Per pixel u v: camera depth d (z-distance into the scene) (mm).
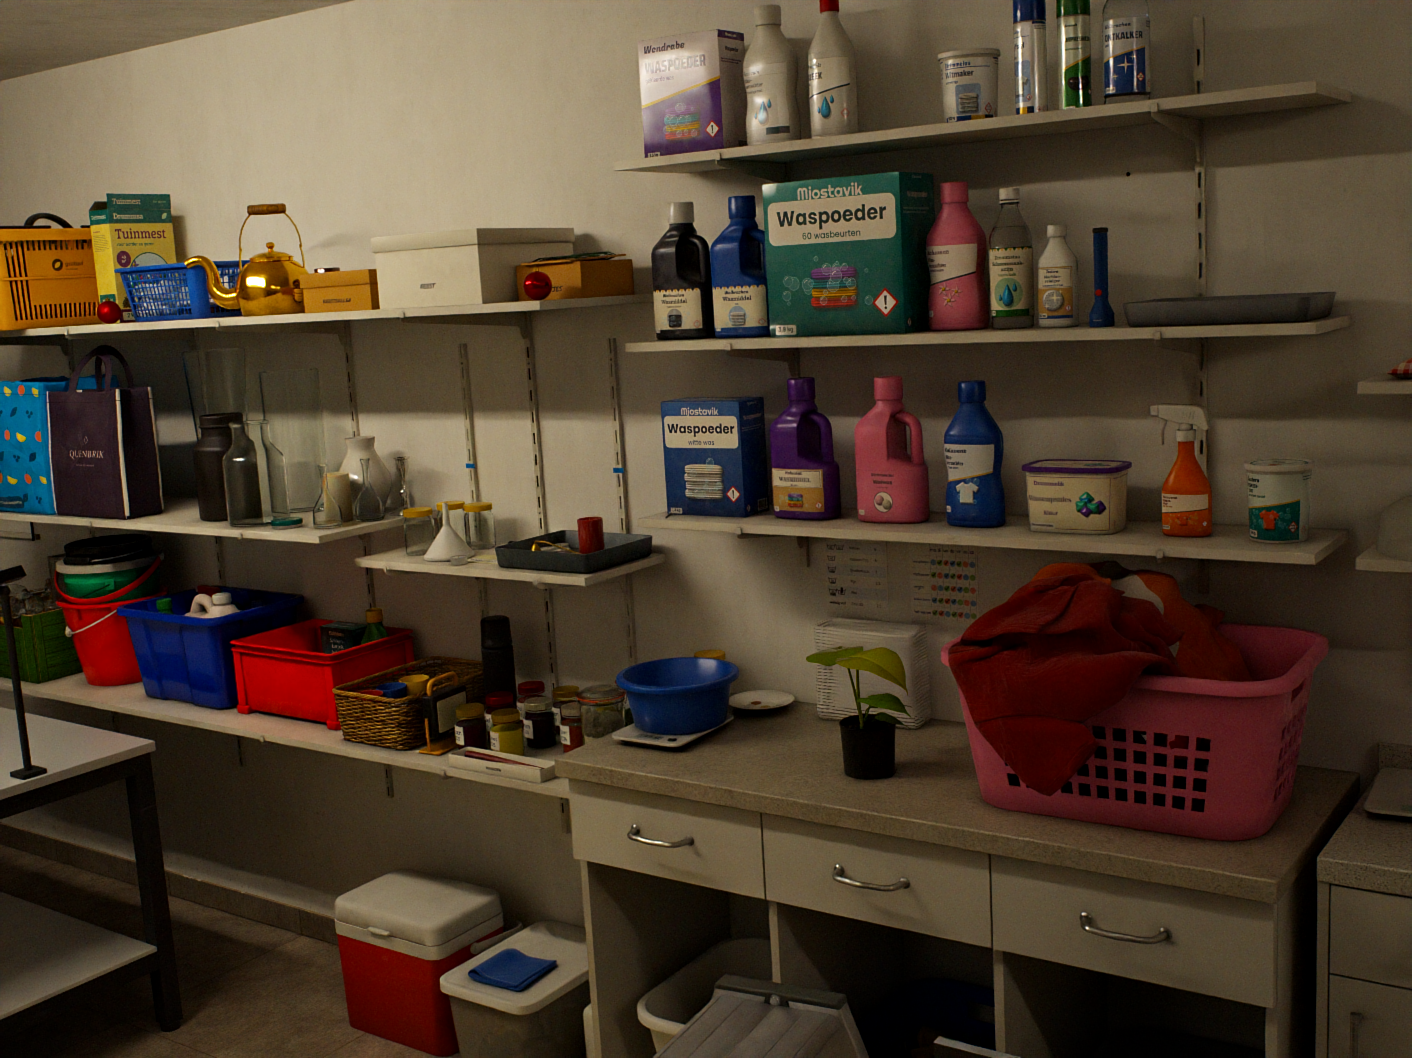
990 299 2717
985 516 2784
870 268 2796
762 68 2893
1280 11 2515
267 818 4436
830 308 2856
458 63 3550
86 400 4029
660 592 3464
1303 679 2334
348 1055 3698
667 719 3016
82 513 4058
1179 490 2576
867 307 2813
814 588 3225
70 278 4119
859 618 3172
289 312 3629
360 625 3966
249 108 3984
